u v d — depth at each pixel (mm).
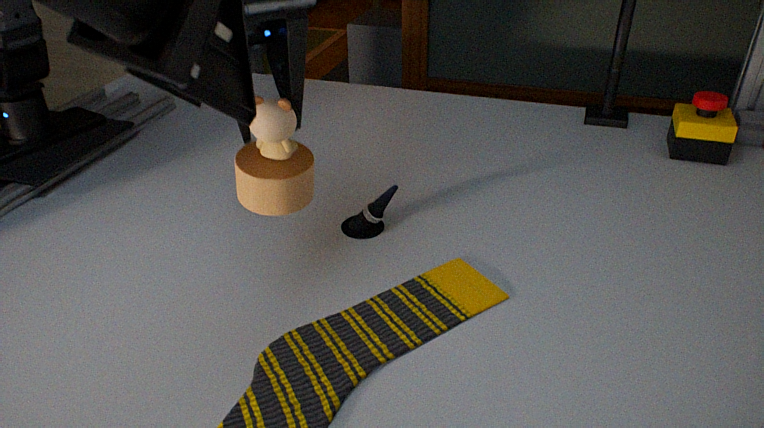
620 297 551
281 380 468
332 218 675
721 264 591
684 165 769
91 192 735
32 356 500
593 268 589
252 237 645
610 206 687
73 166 780
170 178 762
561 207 687
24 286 580
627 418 437
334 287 571
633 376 471
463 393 459
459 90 1714
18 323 535
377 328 516
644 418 437
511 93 1663
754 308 535
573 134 854
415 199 707
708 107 749
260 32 470
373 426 435
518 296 555
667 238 630
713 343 500
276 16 452
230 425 433
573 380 468
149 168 787
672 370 475
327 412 441
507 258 605
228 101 422
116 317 540
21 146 767
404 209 689
